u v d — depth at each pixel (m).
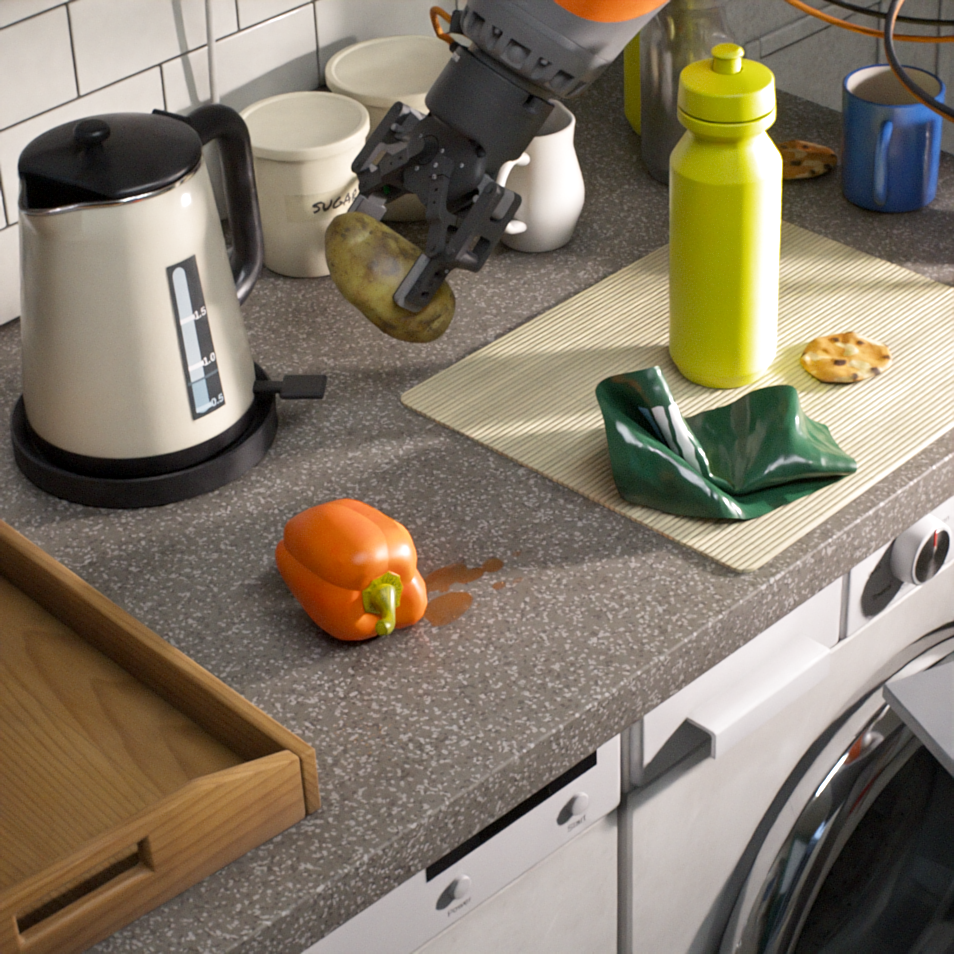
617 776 1.570
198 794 1.253
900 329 1.724
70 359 1.538
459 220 1.588
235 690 1.418
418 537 1.539
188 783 1.258
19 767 1.352
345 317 1.770
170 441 1.567
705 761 1.653
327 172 1.766
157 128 1.542
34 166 1.513
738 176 1.568
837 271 1.796
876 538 1.563
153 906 1.264
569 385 1.677
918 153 1.843
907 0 2.538
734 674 1.627
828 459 1.560
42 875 1.202
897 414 1.632
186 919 1.260
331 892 1.285
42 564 1.453
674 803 1.645
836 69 2.492
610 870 1.620
